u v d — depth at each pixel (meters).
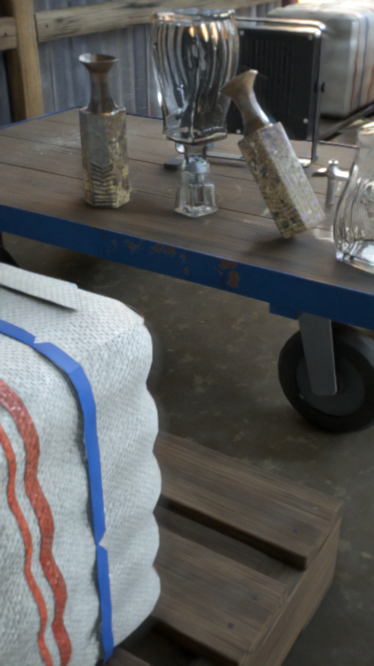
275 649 0.704
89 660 0.569
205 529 0.910
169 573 0.704
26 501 0.439
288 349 1.078
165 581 0.696
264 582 0.695
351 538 0.920
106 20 2.059
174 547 0.734
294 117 1.221
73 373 0.459
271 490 0.808
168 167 1.294
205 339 1.365
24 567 0.451
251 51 1.199
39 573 0.466
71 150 1.408
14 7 1.764
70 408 0.459
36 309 0.502
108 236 1.036
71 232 1.072
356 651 0.777
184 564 0.714
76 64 2.093
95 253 1.064
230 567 0.711
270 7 2.971
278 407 1.171
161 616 0.660
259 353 1.320
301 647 0.781
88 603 0.536
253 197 1.162
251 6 2.847
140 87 2.377
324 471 1.034
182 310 1.468
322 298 0.888
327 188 1.121
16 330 0.480
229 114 1.266
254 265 0.924
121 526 0.541
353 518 0.951
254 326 1.409
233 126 1.273
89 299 0.516
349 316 0.879
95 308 0.505
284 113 1.225
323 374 1.046
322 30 1.158
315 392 1.067
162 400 1.189
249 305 1.487
